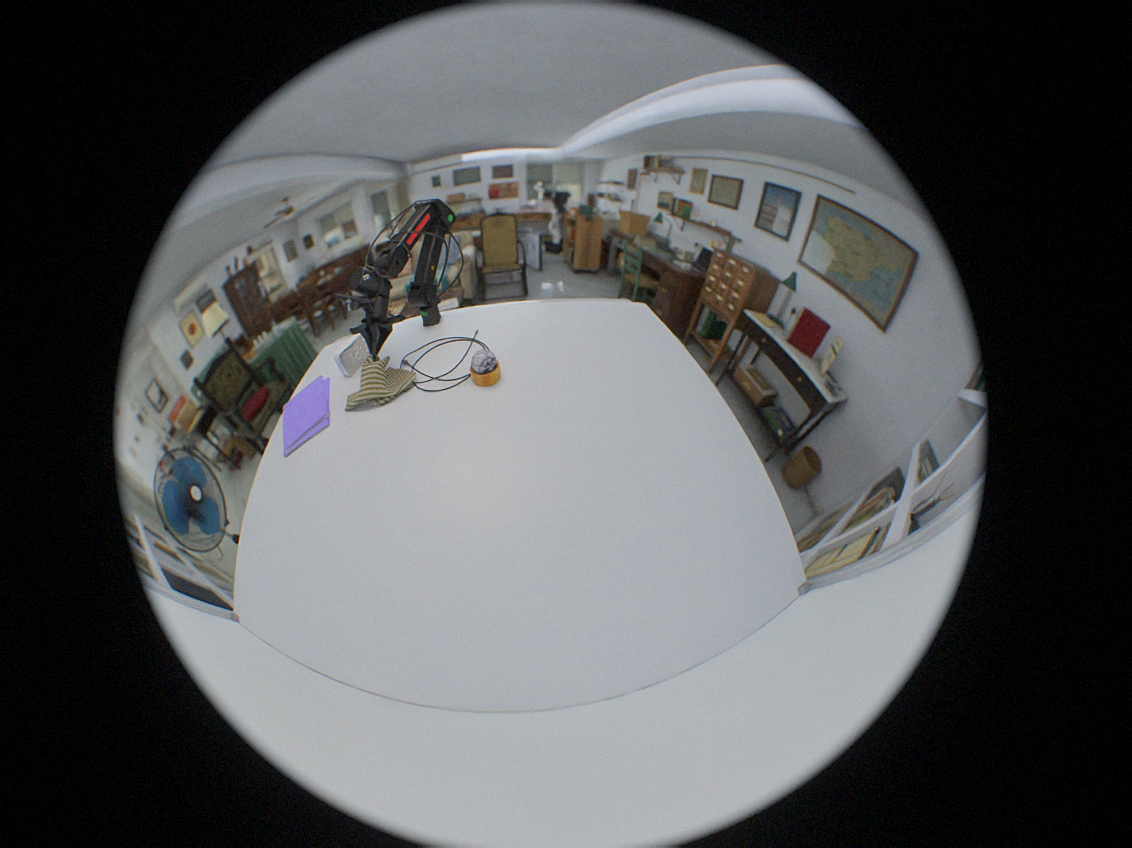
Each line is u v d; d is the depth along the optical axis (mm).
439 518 347
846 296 652
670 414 482
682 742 65
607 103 837
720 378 1847
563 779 50
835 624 87
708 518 347
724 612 249
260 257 2351
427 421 461
